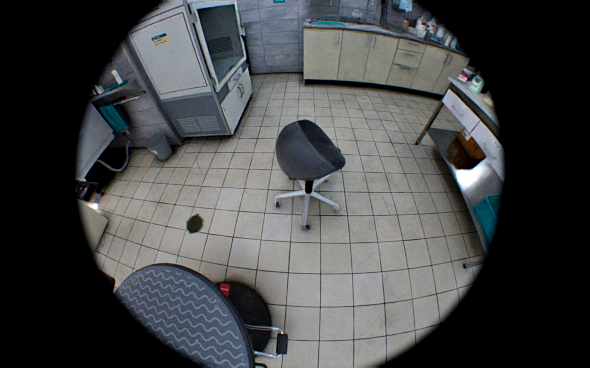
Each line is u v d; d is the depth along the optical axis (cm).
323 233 110.9
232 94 157.1
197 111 143.3
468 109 85.5
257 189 134.6
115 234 109.1
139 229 113.4
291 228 114.2
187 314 36.5
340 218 116.7
